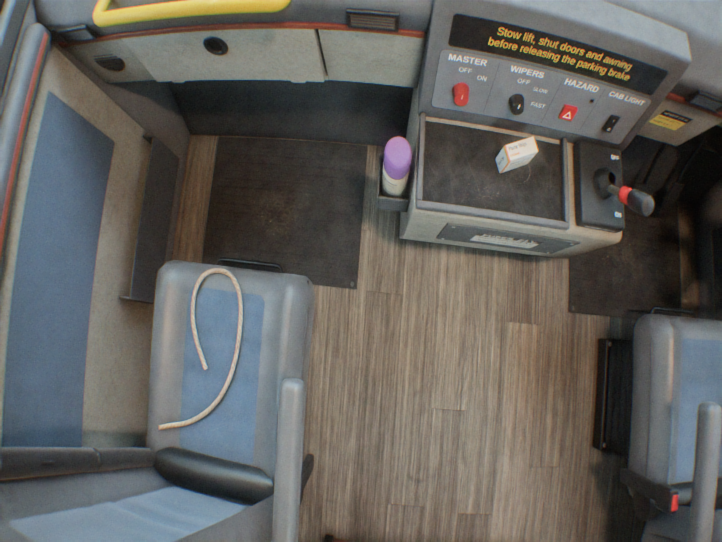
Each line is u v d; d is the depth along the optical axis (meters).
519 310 1.466
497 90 0.787
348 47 0.814
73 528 0.454
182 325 1.005
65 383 0.867
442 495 1.387
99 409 1.024
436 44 0.711
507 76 0.749
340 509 1.385
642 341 1.046
